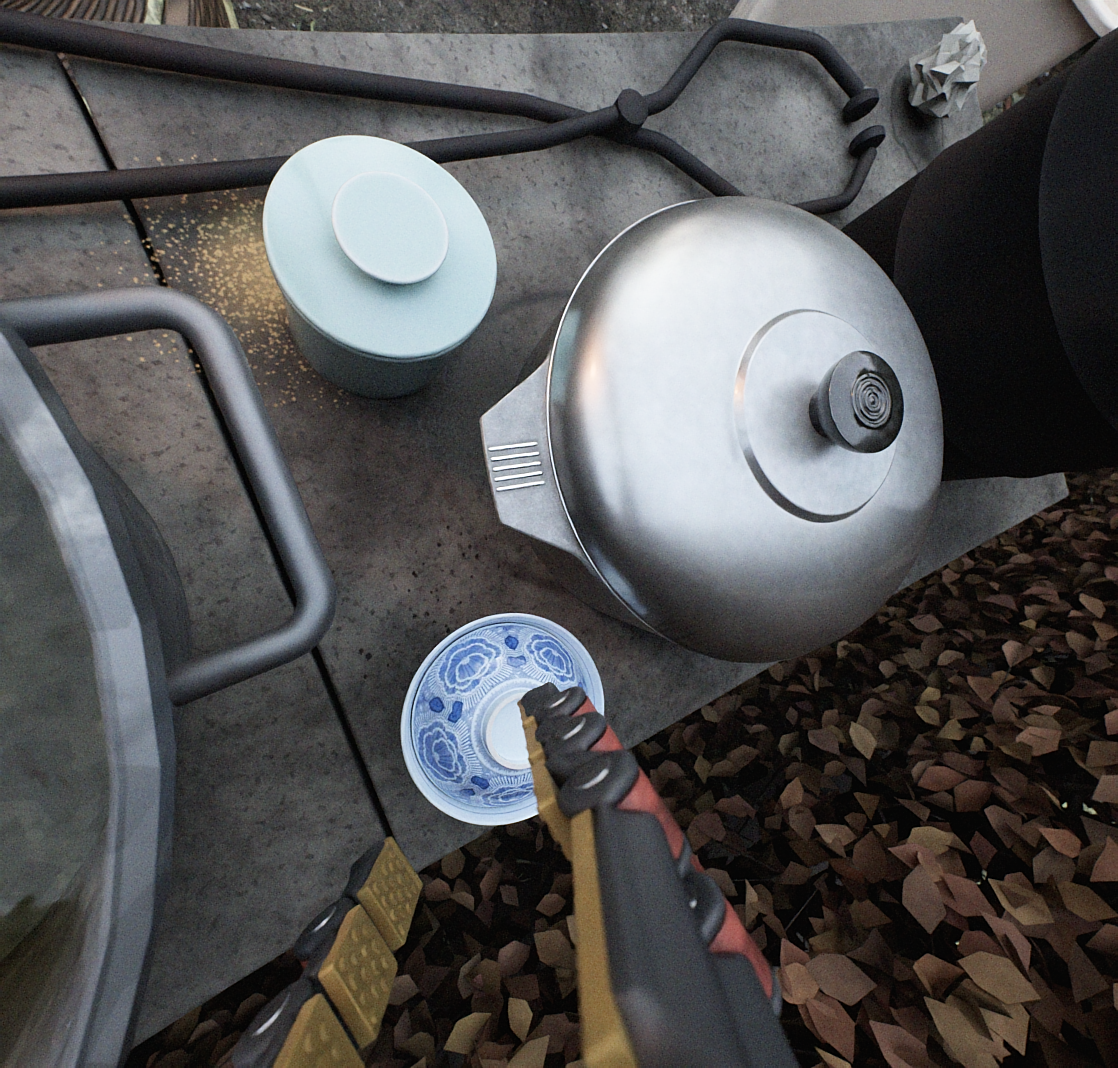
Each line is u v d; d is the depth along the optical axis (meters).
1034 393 0.338
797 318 0.259
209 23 0.630
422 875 0.624
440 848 0.336
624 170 0.401
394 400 0.334
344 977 0.115
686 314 0.243
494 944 0.550
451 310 0.259
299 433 0.314
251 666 0.134
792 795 0.545
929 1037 0.359
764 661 0.293
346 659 0.319
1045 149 0.308
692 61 0.397
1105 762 0.520
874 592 0.287
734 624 0.260
